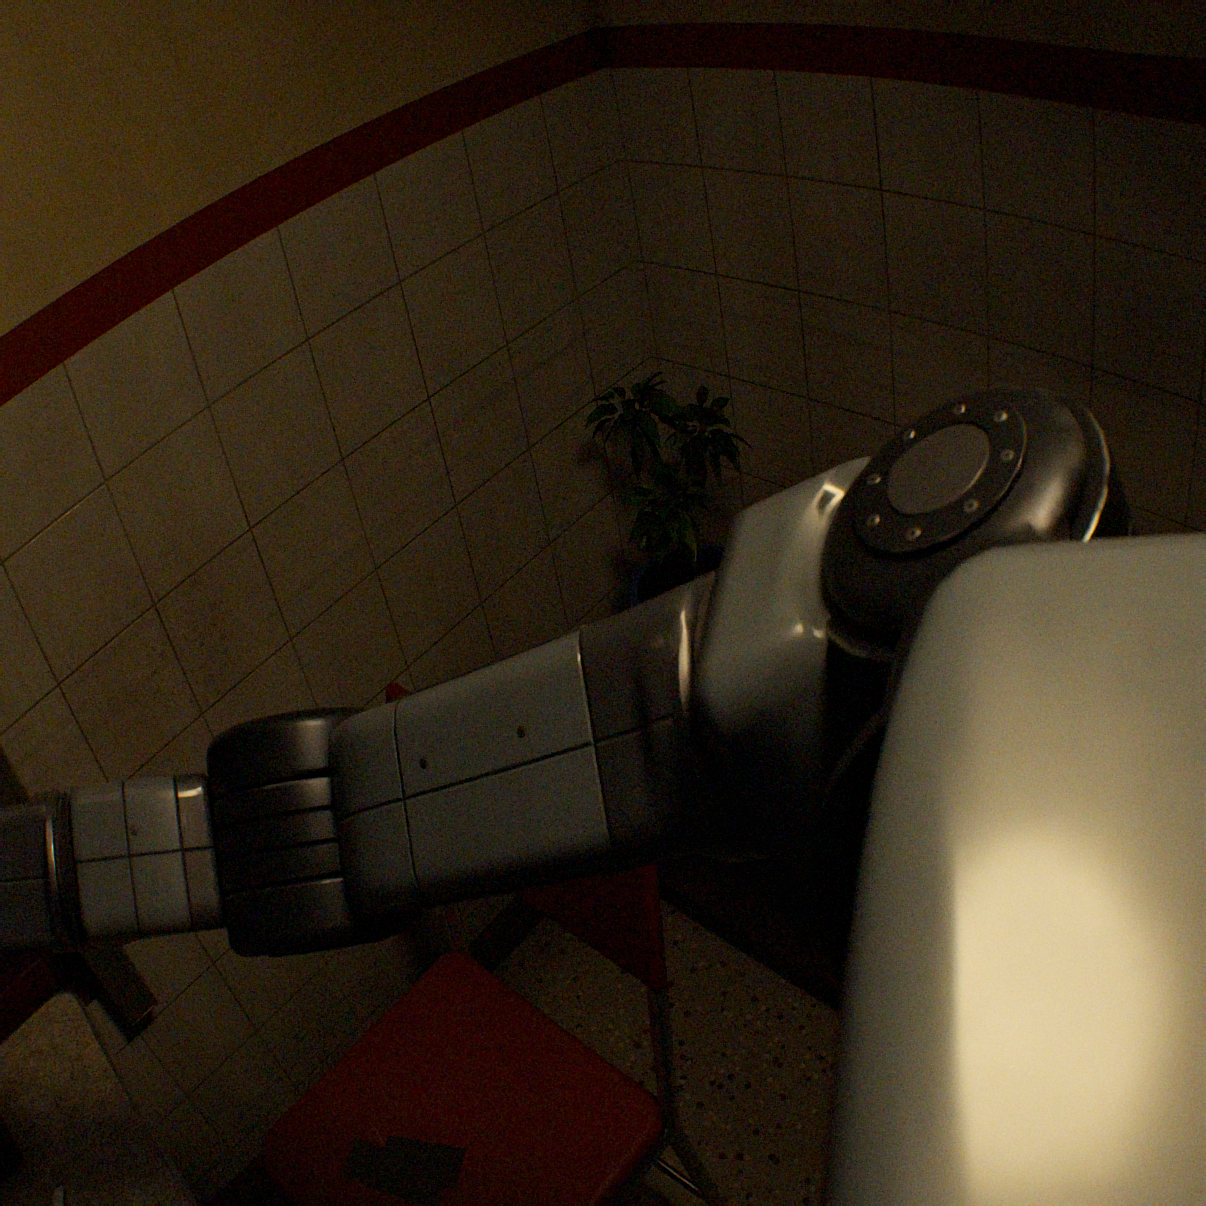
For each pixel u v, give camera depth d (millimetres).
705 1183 1128
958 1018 118
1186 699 146
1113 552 177
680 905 1800
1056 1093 106
